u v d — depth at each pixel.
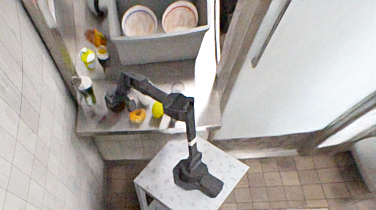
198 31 1.201
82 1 1.491
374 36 1.306
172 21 1.384
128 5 1.411
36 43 1.010
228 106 1.511
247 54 1.141
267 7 1.010
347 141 1.937
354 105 1.668
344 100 1.607
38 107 0.937
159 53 1.297
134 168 2.091
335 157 2.051
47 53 1.085
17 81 0.833
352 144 1.913
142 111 1.198
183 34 1.203
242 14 0.981
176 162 1.222
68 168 1.195
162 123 1.211
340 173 2.000
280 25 1.136
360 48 1.332
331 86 1.483
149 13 1.362
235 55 1.101
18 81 0.838
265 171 2.034
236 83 1.347
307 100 1.541
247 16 0.990
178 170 1.195
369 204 1.905
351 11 1.186
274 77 1.345
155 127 1.204
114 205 1.970
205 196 1.148
